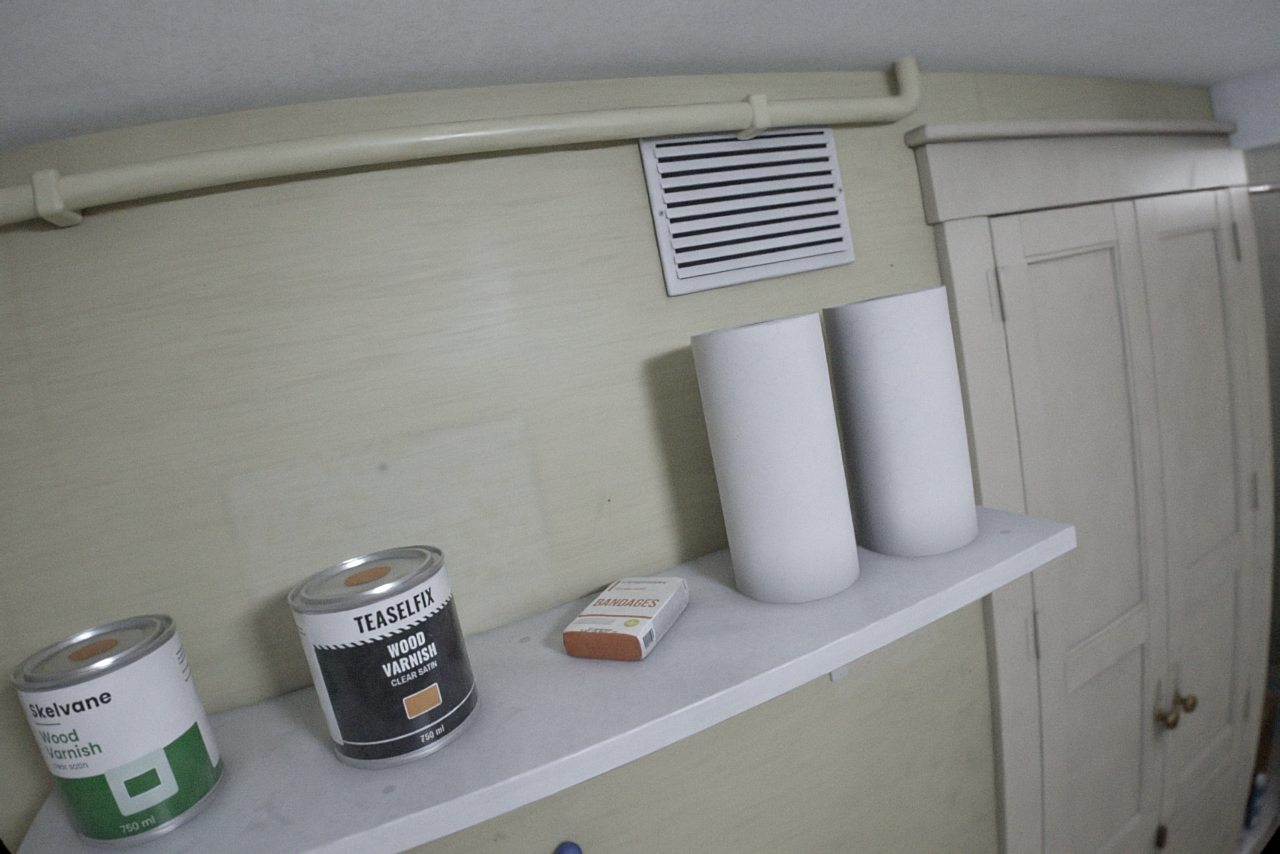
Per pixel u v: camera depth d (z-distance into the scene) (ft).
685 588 1.886
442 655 1.425
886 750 2.614
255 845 1.138
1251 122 3.303
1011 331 2.711
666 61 2.035
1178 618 3.332
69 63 1.210
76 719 1.116
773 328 1.683
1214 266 3.419
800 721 2.444
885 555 1.954
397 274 1.875
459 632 1.514
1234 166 3.467
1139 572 3.191
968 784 2.816
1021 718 2.836
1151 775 3.337
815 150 2.356
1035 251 2.763
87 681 1.131
